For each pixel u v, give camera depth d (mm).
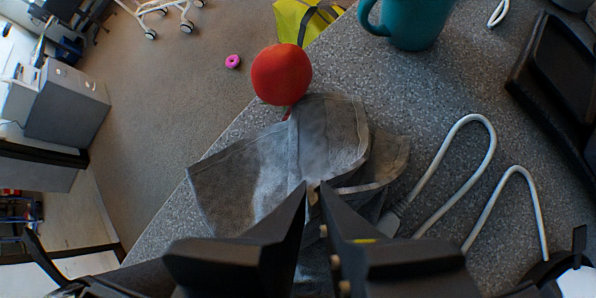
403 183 196
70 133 1409
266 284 51
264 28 1385
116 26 2024
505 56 191
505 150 175
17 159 972
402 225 189
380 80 221
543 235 137
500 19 190
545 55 148
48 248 1681
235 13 1487
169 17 1707
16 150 875
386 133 204
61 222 1635
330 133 189
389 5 175
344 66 234
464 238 170
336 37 243
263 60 182
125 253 1297
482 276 156
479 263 160
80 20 1660
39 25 1623
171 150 1357
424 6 147
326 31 248
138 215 1331
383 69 223
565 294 83
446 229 177
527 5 190
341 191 127
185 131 1358
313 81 238
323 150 184
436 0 137
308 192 117
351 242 59
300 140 192
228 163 227
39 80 1046
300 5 952
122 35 1907
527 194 159
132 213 1349
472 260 163
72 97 1260
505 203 165
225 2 1549
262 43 1359
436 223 181
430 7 146
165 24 1696
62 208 1663
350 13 247
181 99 1425
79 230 1508
